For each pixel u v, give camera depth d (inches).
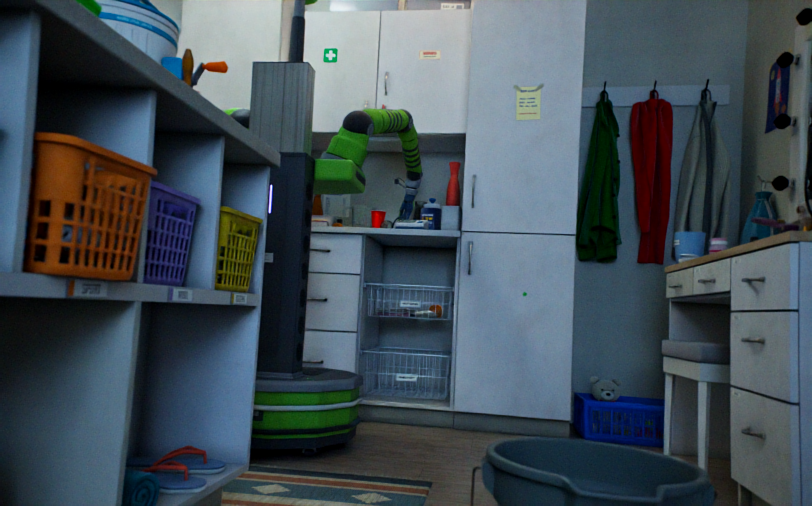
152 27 63.13
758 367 72.50
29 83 35.10
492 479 41.31
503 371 117.02
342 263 123.04
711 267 89.05
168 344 68.97
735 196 133.30
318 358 122.30
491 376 117.27
